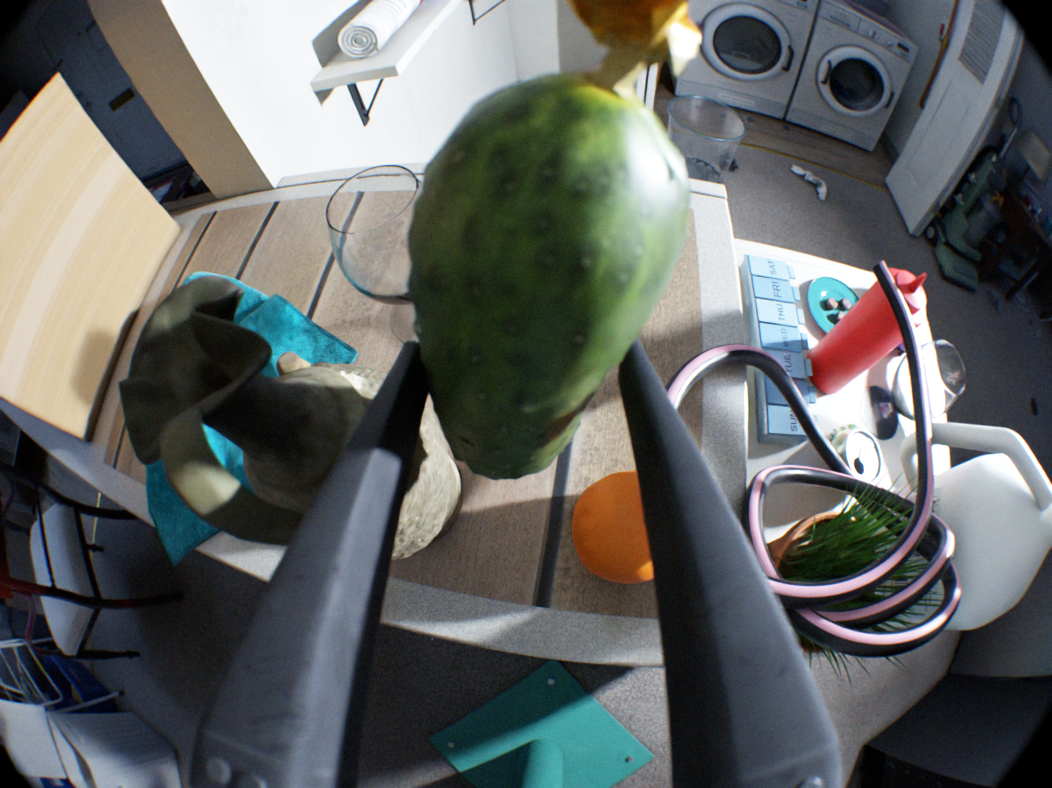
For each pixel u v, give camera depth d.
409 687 1.025
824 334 0.413
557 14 1.240
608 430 0.300
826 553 0.222
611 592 0.262
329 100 0.491
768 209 1.478
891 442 0.360
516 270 0.055
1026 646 0.342
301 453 0.141
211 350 0.096
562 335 0.062
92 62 0.997
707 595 0.055
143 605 0.975
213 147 0.367
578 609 0.260
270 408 0.126
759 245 0.461
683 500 0.069
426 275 0.067
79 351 0.318
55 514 0.805
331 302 0.362
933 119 0.951
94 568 1.198
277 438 0.131
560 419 0.096
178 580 1.172
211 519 0.082
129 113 1.534
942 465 0.338
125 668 1.027
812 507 0.352
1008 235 1.074
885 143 1.599
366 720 0.988
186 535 0.296
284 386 0.140
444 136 0.947
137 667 1.034
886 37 0.891
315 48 0.416
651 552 0.081
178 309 0.103
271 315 0.346
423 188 0.064
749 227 1.450
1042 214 0.799
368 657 0.067
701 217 0.359
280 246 0.398
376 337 0.344
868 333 0.288
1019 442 0.133
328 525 0.070
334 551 0.066
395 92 0.666
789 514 0.354
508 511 0.287
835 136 1.621
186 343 0.106
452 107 0.955
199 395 0.113
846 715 0.804
